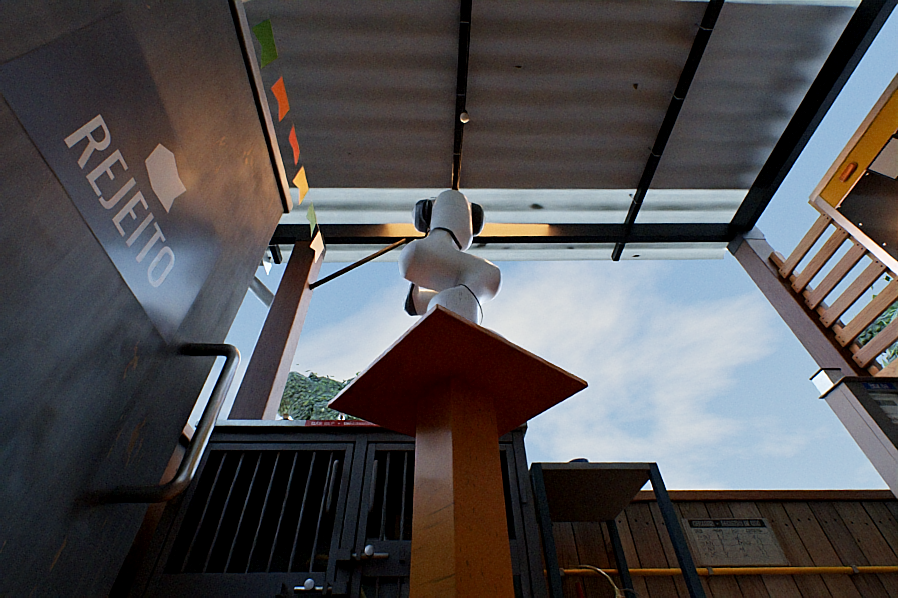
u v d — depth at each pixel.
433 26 2.101
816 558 1.457
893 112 1.878
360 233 2.705
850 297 2.089
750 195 2.759
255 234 0.499
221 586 0.902
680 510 1.556
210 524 1.184
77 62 0.247
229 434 1.140
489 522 0.610
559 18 2.122
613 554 1.442
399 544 0.971
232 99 0.437
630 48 2.213
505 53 2.218
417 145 2.537
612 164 2.659
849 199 2.070
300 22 2.058
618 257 3.113
